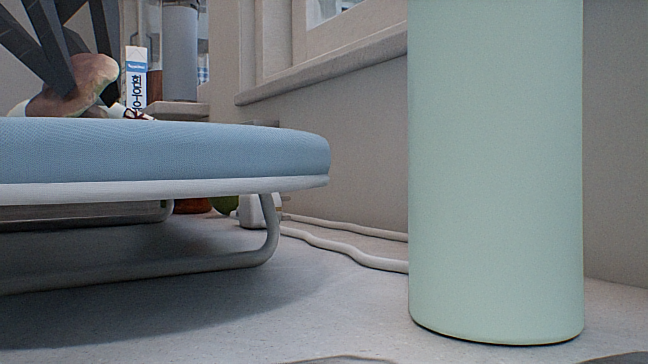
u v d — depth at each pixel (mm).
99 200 185
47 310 281
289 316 260
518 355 208
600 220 347
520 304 214
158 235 573
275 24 964
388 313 264
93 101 315
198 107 1141
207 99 1460
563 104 219
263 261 385
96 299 301
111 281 340
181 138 198
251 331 237
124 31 2781
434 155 229
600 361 196
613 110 340
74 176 182
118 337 233
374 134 578
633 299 295
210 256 370
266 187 225
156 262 353
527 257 214
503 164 214
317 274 359
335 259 415
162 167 193
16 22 308
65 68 305
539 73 215
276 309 273
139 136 189
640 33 326
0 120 181
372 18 738
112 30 362
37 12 296
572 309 222
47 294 316
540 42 215
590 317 260
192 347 218
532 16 214
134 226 664
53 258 440
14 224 628
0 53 3002
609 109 342
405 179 529
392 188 548
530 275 214
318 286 323
